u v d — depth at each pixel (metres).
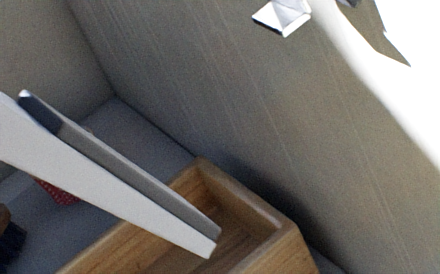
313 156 0.692
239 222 0.849
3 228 0.976
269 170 0.800
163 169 0.994
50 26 1.103
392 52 0.504
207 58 0.774
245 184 0.887
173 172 0.983
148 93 1.009
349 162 0.640
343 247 0.748
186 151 1.000
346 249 0.745
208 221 0.151
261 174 0.826
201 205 0.877
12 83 1.100
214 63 0.766
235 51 0.709
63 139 0.132
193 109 0.895
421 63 0.484
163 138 1.037
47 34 1.103
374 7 0.493
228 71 0.748
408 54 0.490
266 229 0.787
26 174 1.107
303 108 0.656
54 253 0.967
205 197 0.877
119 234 0.849
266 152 0.780
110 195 0.137
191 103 0.889
